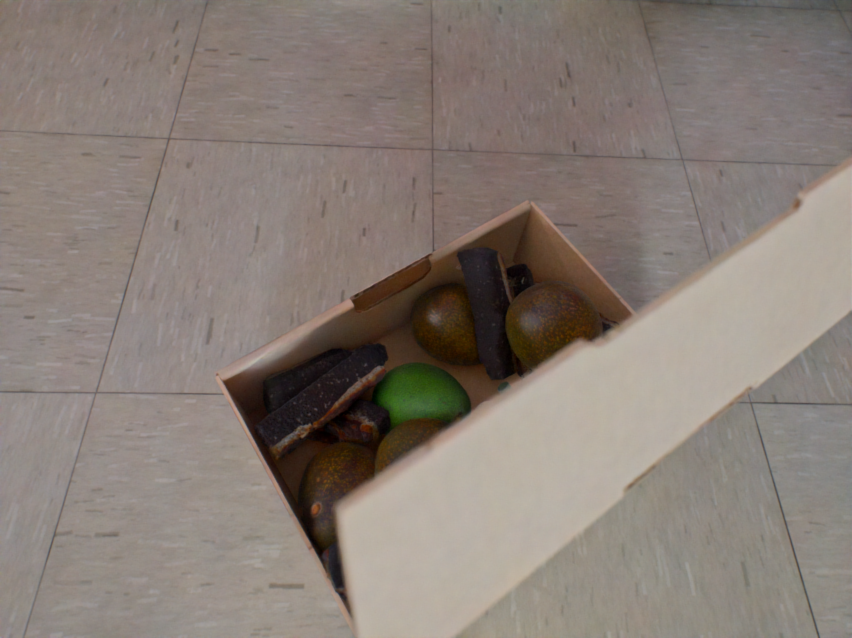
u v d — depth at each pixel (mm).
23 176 620
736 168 694
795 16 846
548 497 183
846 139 730
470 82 736
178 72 710
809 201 193
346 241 607
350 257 598
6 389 510
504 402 149
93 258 578
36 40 719
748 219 658
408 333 558
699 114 735
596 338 435
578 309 424
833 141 727
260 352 440
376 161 663
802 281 217
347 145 671
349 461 414
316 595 449
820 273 223
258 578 452
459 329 487
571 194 658
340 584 355
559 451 174
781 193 680
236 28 755
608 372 171
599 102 734
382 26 776
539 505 182
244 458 494
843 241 222
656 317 172
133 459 488
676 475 512
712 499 504
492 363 477
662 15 827
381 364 461
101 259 578
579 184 666
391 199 638
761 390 557
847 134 734
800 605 469
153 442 496
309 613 443
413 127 692
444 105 713
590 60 771
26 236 585
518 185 660
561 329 420
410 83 728
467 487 156
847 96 769
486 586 185
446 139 686
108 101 679
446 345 493
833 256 223
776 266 200
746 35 818
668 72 770
